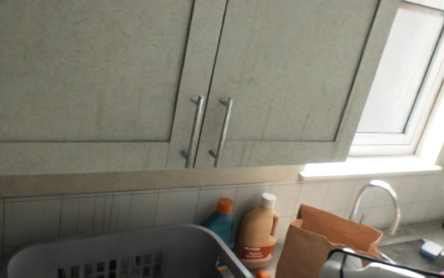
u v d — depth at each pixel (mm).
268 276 1502
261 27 948
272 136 1092
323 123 1156
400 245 1966
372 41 1105
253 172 1543
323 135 1175
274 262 1644
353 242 1336
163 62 876
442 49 1922
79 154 866
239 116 1019
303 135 1141
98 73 825
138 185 1344
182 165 992
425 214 2193
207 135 990
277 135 1099
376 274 865
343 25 1051
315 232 1378
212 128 988
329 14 1018
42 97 796
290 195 1672
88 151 872
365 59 1120
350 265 926
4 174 814
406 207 2085
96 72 822
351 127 1201
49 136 831
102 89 841
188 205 1460
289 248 1252
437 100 2035
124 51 830
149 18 826
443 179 2135
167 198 1407
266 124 1067
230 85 963
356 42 1092
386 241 1967
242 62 953
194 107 943
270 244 1563
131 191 1333
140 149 925
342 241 1348
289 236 1240
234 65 946
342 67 1105
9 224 1195
